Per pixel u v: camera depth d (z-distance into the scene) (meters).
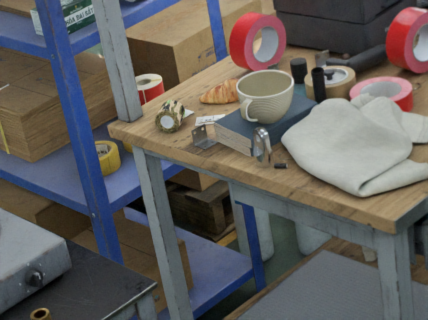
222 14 3.256
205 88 2.354
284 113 2.041
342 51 2.340
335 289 2.597
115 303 1.851
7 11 2.645
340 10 2.289
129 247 2.921
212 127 2.182
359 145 1.920
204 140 2.135
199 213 3.375
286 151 2.029
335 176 1.864
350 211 1.822
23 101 2.841
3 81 2.994
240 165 2.019
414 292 2.530
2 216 2.035
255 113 2.030
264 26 2.318
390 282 1.875
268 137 1.966
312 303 2.563
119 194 2.599
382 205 1.798
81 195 2.634
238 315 2.657
